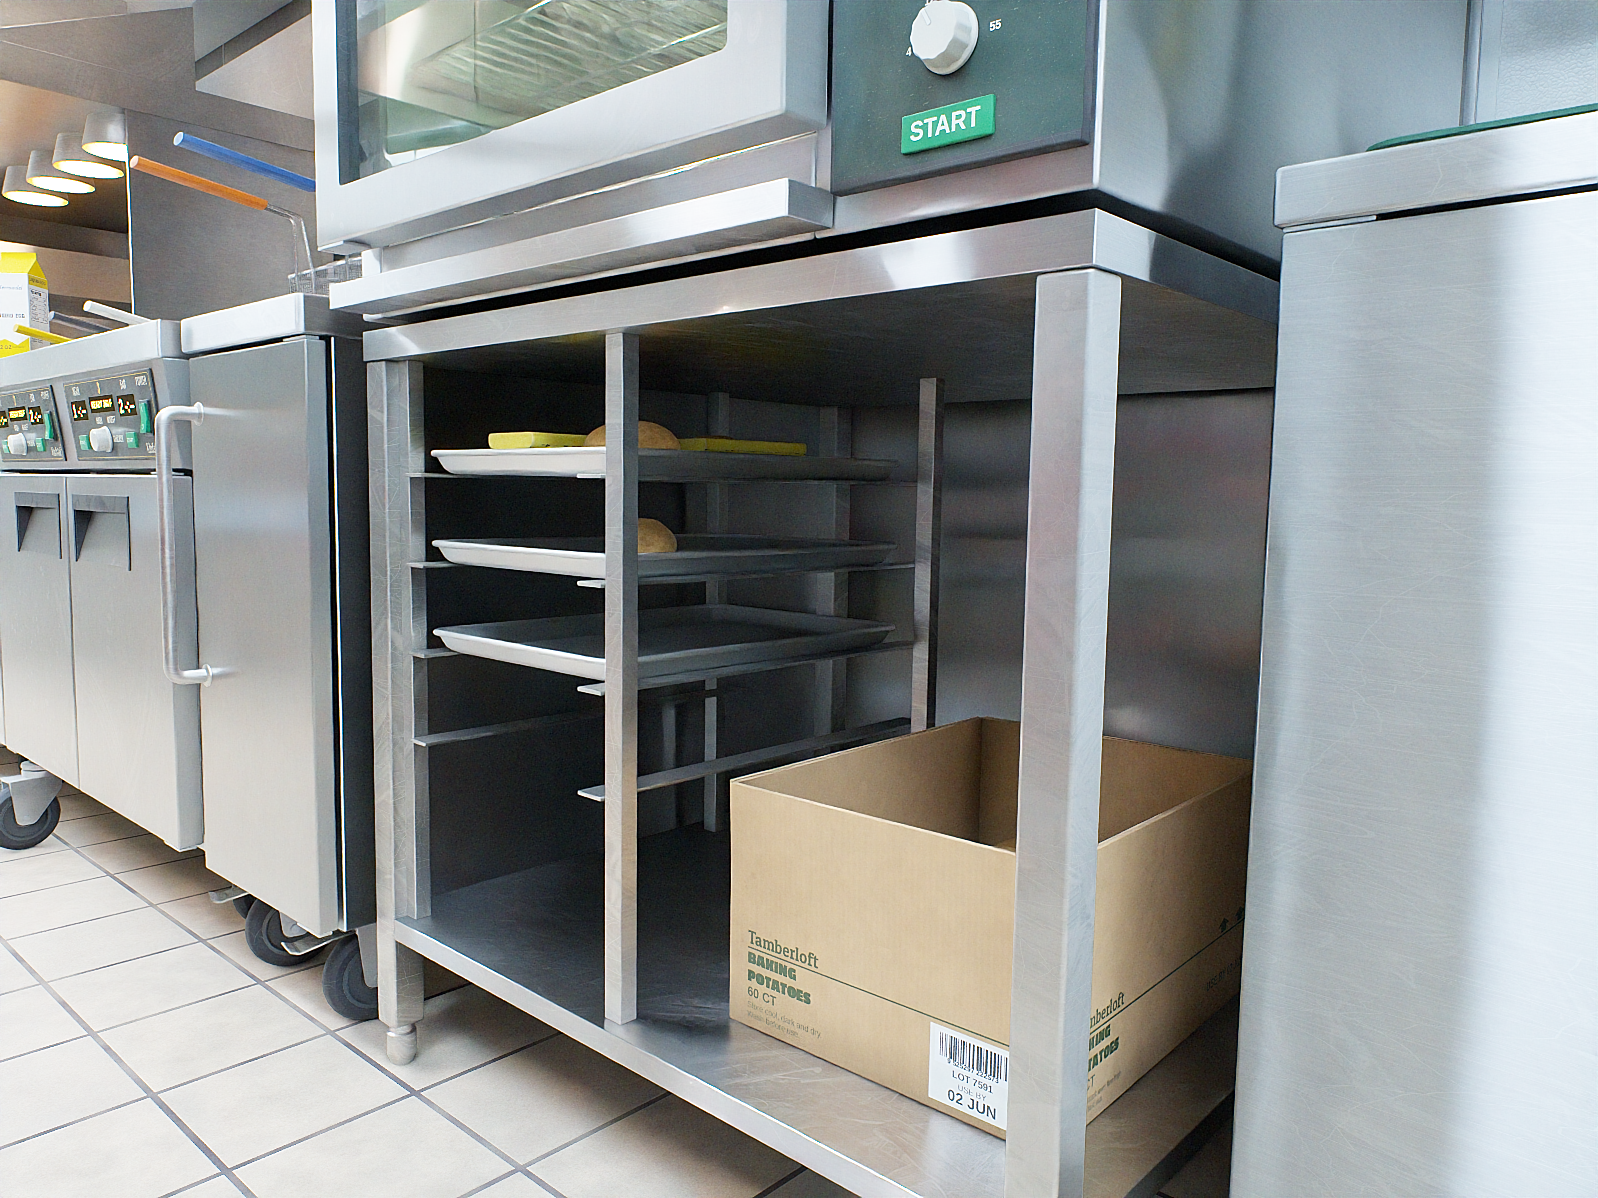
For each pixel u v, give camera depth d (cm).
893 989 94.8
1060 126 67.3
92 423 172.9
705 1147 118.9
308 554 130.0
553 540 139.8
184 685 157.0
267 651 139.0
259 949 158.4
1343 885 76.2
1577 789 67.0
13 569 206.7
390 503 127.4
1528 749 68.6
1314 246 75.1
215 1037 140.8
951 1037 91.2
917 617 139.6
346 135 118.9
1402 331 71.9
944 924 90.8
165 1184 111.3
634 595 103.7
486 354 119.3
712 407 161.8
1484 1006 70.9
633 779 105.3
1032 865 73.2
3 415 204.3
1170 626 158.7
